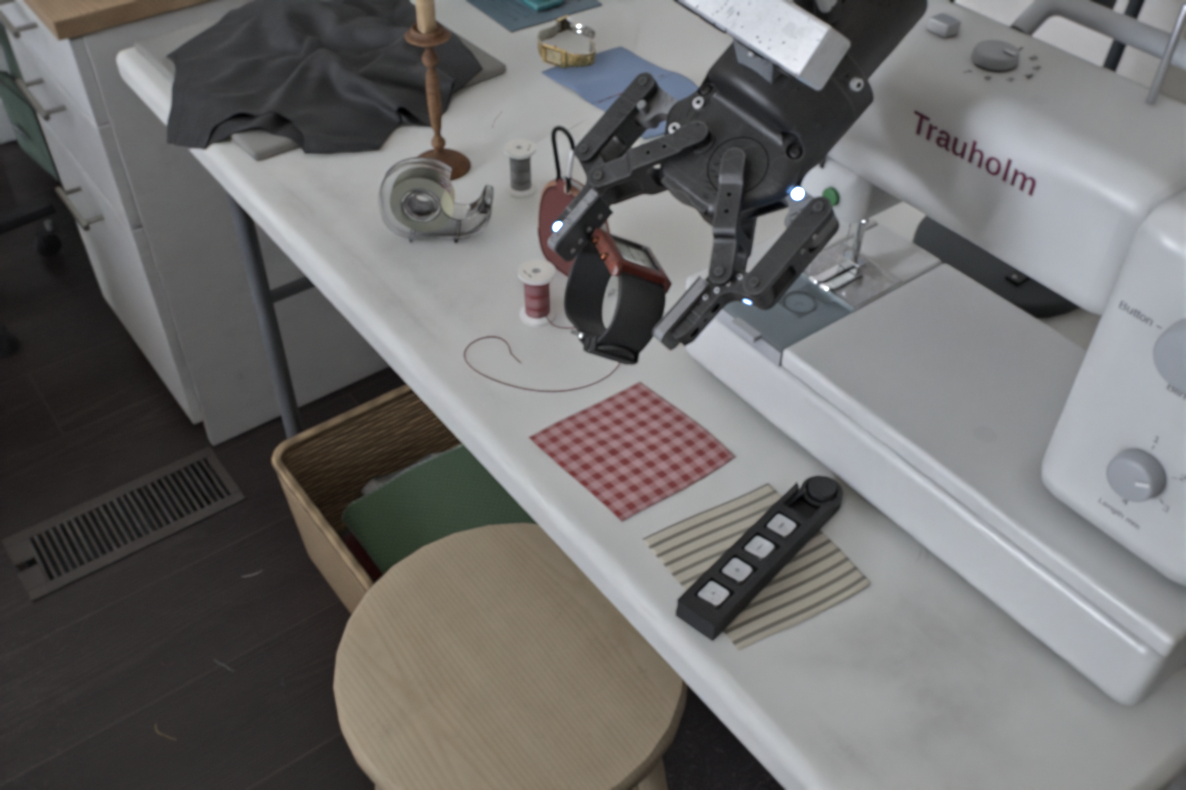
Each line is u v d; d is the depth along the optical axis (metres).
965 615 0.712
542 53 1.238
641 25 1.320
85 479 1.788
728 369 0.833
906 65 0.643
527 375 0.874
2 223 2.111
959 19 0.678
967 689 0.673
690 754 1.448
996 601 0.699
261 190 1.061
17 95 2.267
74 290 2.140
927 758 0.640
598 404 0.850
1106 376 0.592
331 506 1.676
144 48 1.244
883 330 0.784
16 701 1.497
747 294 0.552
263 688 1.514
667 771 1.430
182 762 1.435
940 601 0.720
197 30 1.277
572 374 0.875
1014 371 0.754
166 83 1.211
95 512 1.733
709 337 0.835
